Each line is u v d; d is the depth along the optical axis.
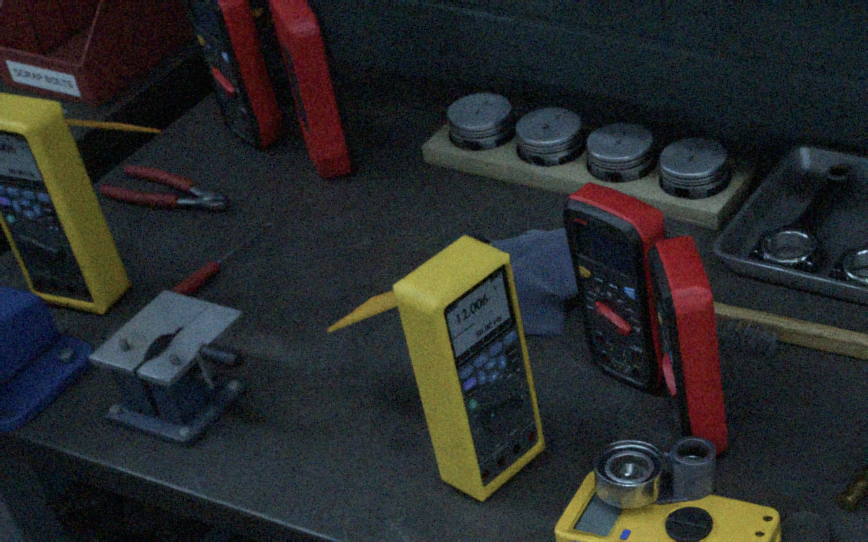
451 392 1.366
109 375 1.619
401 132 1.915
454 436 1.407
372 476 1.493
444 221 1.779
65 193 1.592
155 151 1.914
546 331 1.629
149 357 1.516
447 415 1.392
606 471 1.377
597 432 1.520
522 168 1.806
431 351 1.344
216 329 1.541
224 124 1.949
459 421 1.389
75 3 2.105
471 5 1.912
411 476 1.490
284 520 1.458
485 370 1.389
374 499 1.471
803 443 1.494
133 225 1.806
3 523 1.793
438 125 1.922
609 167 1.769
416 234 1.765
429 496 1.470
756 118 1.838
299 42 1.715
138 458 1.528
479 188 1.822
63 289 1.682
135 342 1.533
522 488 1.471
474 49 1.951
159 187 1.858
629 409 1.541
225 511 1.487
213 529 2.498
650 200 1.753
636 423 1.526
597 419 1.533
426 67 2.004
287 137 1.920
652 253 1.384
